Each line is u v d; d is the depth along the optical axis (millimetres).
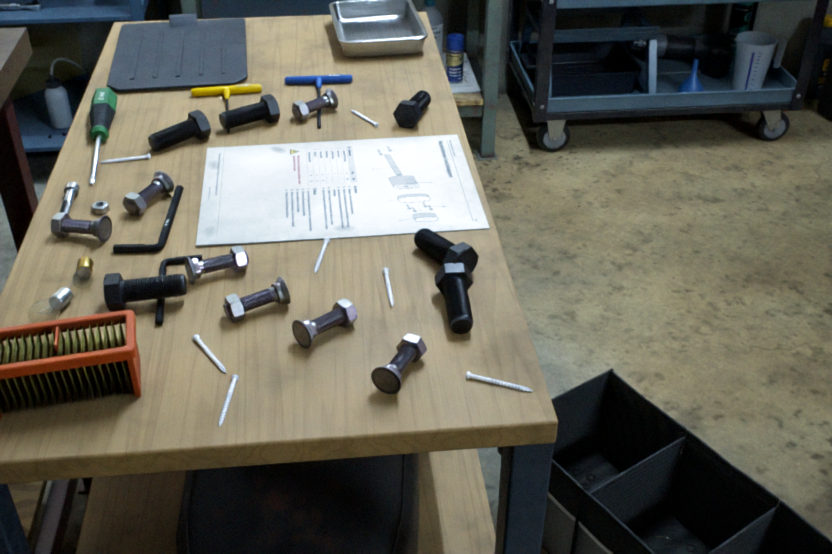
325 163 1096
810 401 2020
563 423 1775
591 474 1842
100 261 936
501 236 2536
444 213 1008
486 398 778
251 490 1011
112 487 1167
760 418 1977
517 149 2935
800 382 2068
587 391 1767
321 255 940
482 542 1102
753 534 1528
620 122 3088
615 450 1846
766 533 1562
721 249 2489
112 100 1182
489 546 1097
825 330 2215
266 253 948
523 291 2335
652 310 2275
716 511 1659
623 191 2730
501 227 2572
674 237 2535
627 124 3076
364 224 990
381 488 1022
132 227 986
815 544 1487
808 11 3202
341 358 818
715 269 2415
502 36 3138
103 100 1167
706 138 2999
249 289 899
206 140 1144
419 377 798
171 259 929
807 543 1501
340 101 1233
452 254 899
